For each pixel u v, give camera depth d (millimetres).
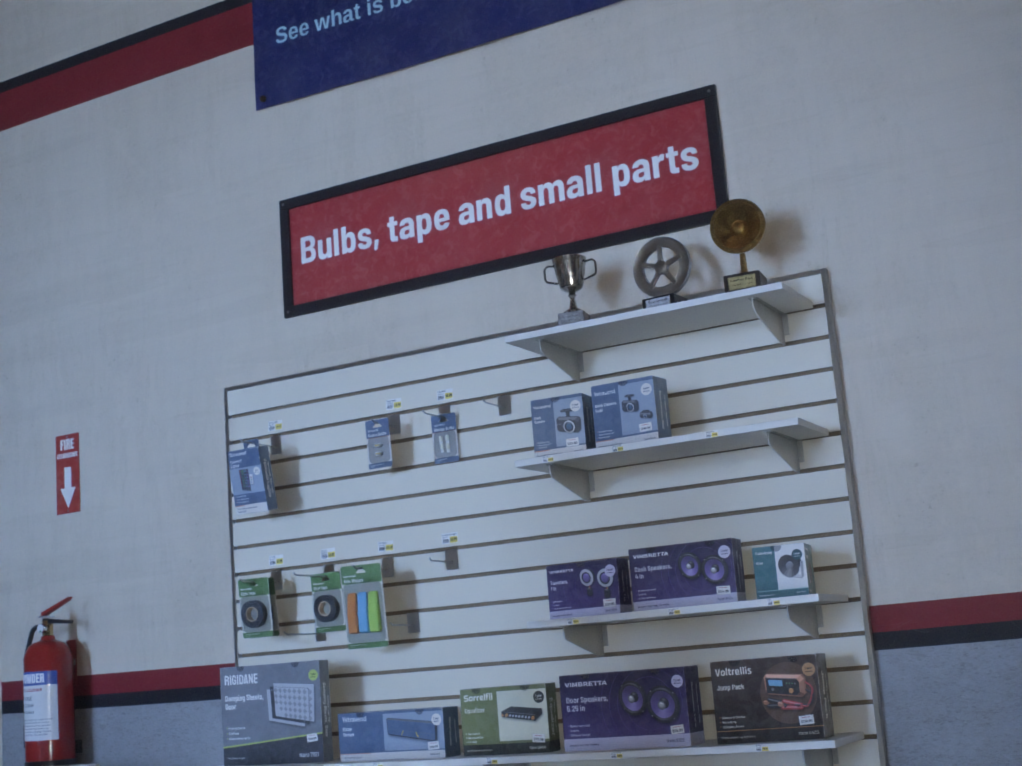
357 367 3956
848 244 3357
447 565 3730
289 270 4124
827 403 3324
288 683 3727
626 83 3699
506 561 3652
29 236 4681
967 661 3100
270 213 4204
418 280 3906
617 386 3376
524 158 3807
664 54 3658
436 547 3756
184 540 4190
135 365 4376
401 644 3766
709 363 3463
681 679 3192
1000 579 3091
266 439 4072
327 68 4164
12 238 4719
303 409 4024
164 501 4246
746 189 3499
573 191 3722
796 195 3436
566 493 3598
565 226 3719
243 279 4218
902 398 3247
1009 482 3110
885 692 3174
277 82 4249
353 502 3903
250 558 4041
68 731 4181
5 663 4470
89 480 4403
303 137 4185
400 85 4043
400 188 3986
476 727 3433
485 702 3432
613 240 3639
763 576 3123
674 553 3252
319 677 3688
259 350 4153
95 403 4435
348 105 4122
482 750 3417
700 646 3389
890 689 3170
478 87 3916
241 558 4057
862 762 3158
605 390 3391
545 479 3631
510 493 3674
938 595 3149
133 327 4402
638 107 3658
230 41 4375
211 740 4044
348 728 3608
